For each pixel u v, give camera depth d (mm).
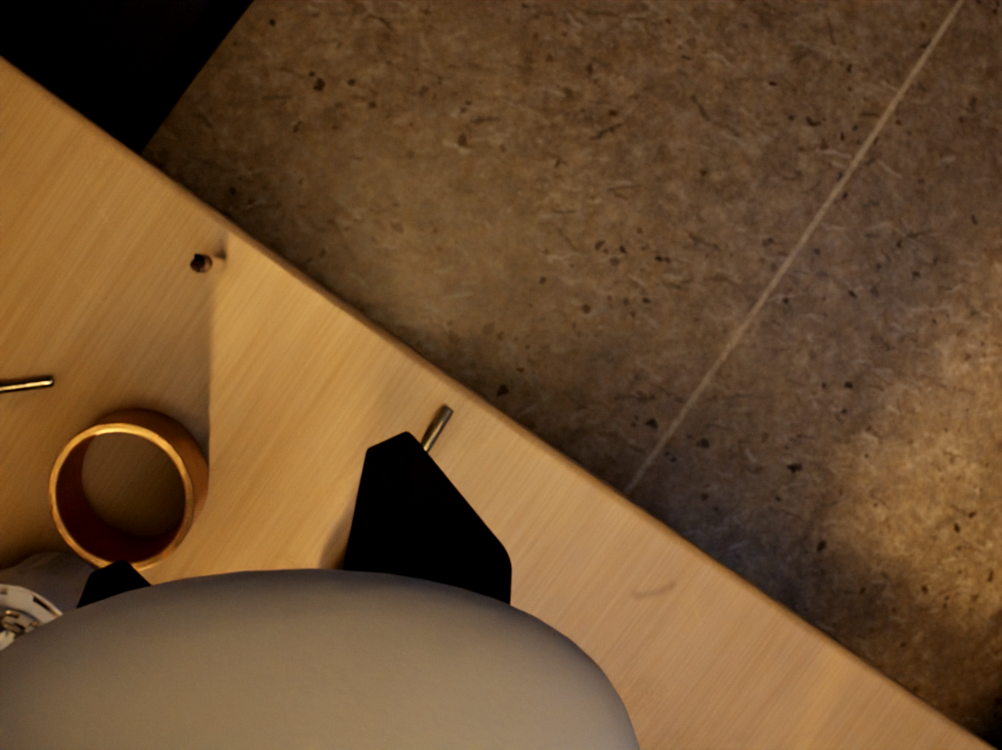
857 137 1204
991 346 1241
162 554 379
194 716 71
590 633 439
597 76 1166
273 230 1137
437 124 1150
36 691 78
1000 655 1272
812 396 1218
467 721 73
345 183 1143
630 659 442
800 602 1233
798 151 1197
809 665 451
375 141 1144
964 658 1266
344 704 72
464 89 1151
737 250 1196
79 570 400
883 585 1245
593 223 1176
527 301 1173
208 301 413
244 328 415
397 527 102
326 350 419
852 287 1215
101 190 405
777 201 1198
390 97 1142
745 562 1222
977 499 1252
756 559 1223
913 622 1253
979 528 1255
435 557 105
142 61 947
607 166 1174
